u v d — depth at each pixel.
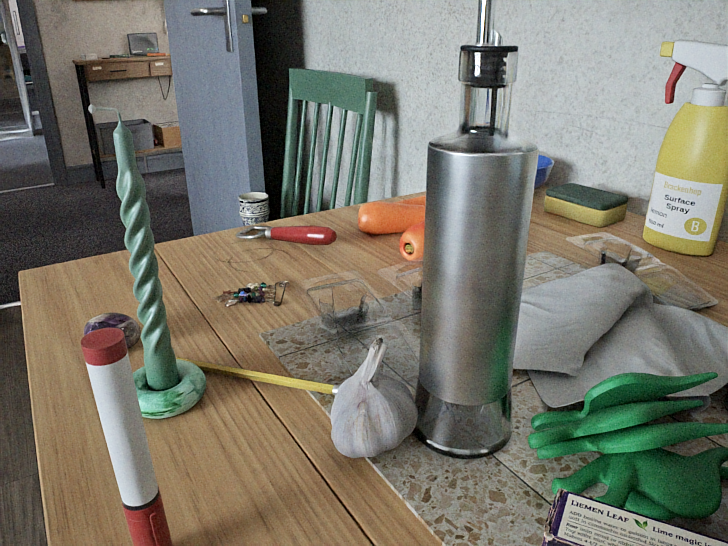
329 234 0.652
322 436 0.374
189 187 2.269
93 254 2.634
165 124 3.869
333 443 0.368
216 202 1.926
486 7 0.270
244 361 0.458
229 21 1.412
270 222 0.768
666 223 0.652
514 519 0.305
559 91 0.880
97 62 3.387
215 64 1.607
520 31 0.918
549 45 0.875
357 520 0.311
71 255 2.630
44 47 3.454
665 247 0.660
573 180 0.896
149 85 3.859
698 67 0.590
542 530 0.298
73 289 0.583
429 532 0.302
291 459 0.355
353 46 1.360
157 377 0.392
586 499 0.225
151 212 3.200
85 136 3.759
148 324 0.376
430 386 0.343
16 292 2.268
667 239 0.656
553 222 0.756
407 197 0.867
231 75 1.499
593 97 0.830
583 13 0.810
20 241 2.805
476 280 0.301
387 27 1.227
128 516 0.261
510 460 0.347
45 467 0.347
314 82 1.389
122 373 0.232
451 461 0.347
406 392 0.351
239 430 0.380
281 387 0.425
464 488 0.327
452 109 1.106
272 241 0.703
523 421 0.381
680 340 0.465
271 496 0.327
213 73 1.643
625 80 0.779
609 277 0.494
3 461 1.379
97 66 3.395
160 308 0.383
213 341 0.487
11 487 1.300
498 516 0.307
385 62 1.263
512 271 0.303
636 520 0.215
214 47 1.583
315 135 1.431
